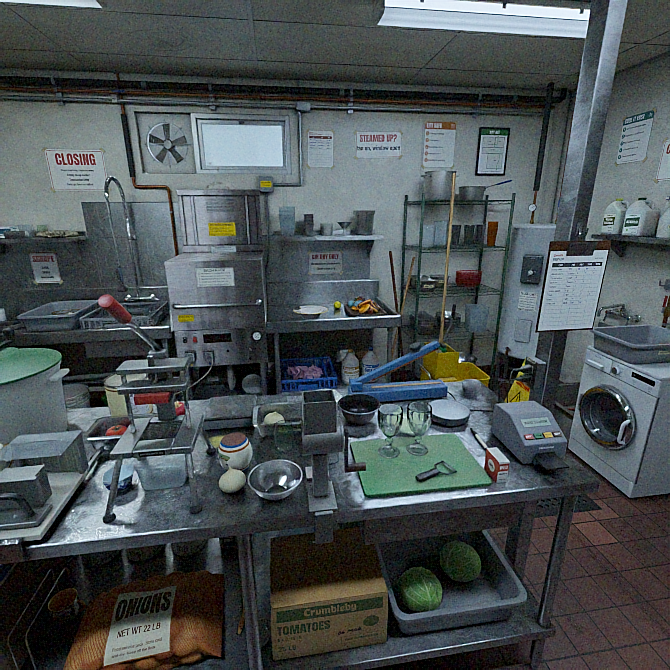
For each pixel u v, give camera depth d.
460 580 1.558
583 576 1.896
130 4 1.963
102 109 2.980
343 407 1.582
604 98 1.205
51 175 3.056
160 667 1.286
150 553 1.719
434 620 1.388
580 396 2.698
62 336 2.703
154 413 1.501
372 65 2.818
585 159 1.253
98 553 1.672
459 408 1.619
